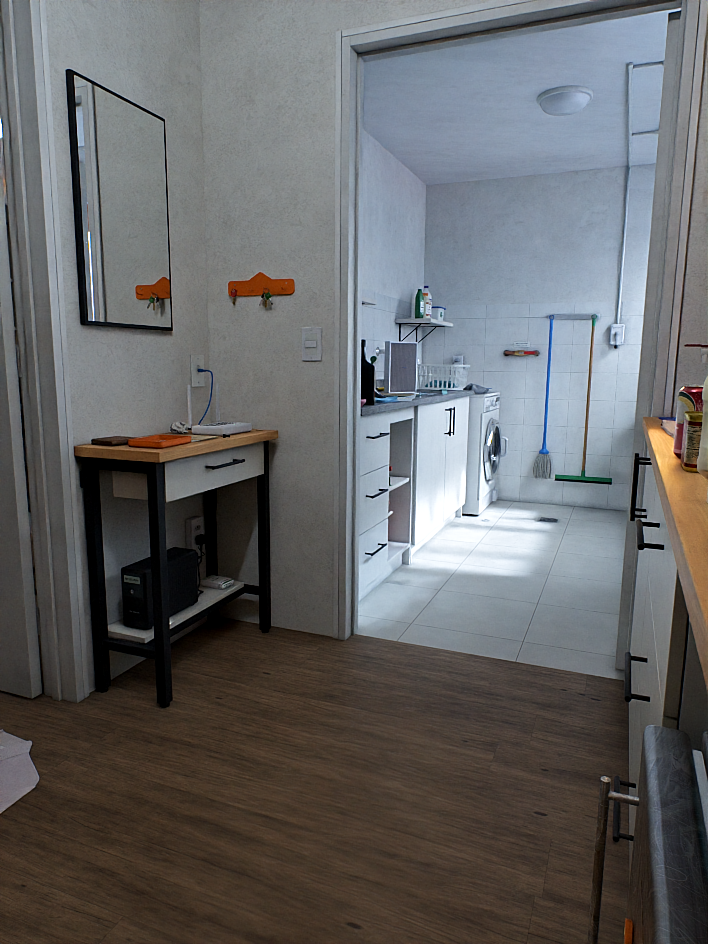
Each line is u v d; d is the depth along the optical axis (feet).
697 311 6.383
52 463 6.398
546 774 5.673
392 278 14.812
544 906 4.290
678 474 3.113
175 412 7.993
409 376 12.983
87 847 4.774
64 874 4.522
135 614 6.988
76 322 6.463
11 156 6.007
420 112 11.825
